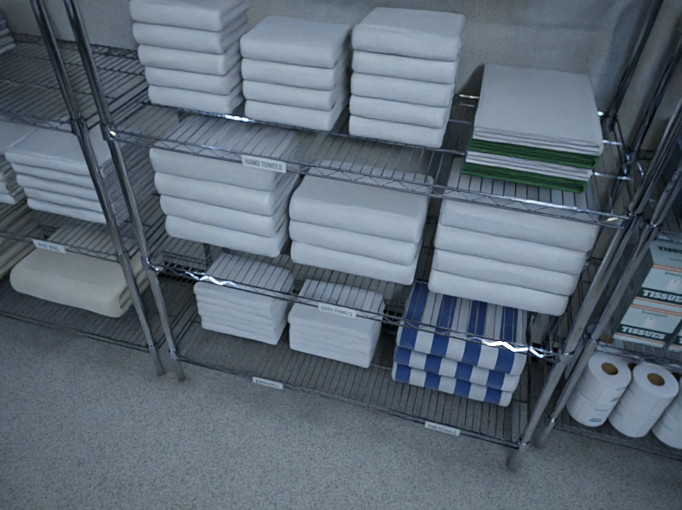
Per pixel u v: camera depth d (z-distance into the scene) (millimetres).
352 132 1163
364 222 1278
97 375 1823
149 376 1823
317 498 1516
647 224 1080
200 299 1684
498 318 1536
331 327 1596
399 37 1011
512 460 1564
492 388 1541
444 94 1052
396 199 1315
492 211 1169
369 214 1274
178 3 1110
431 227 1667
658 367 1455
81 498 1504
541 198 1204
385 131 1140
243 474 1565
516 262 1226
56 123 1591
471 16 1250
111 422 1687
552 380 1299
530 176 1025
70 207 1556
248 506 1495
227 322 1732
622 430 1514
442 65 1024
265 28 1150
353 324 1600
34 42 1634
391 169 1573
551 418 1545
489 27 1255
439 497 1527
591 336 1311
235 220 1389
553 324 1740
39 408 1721
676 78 1216
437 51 1001
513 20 1231
